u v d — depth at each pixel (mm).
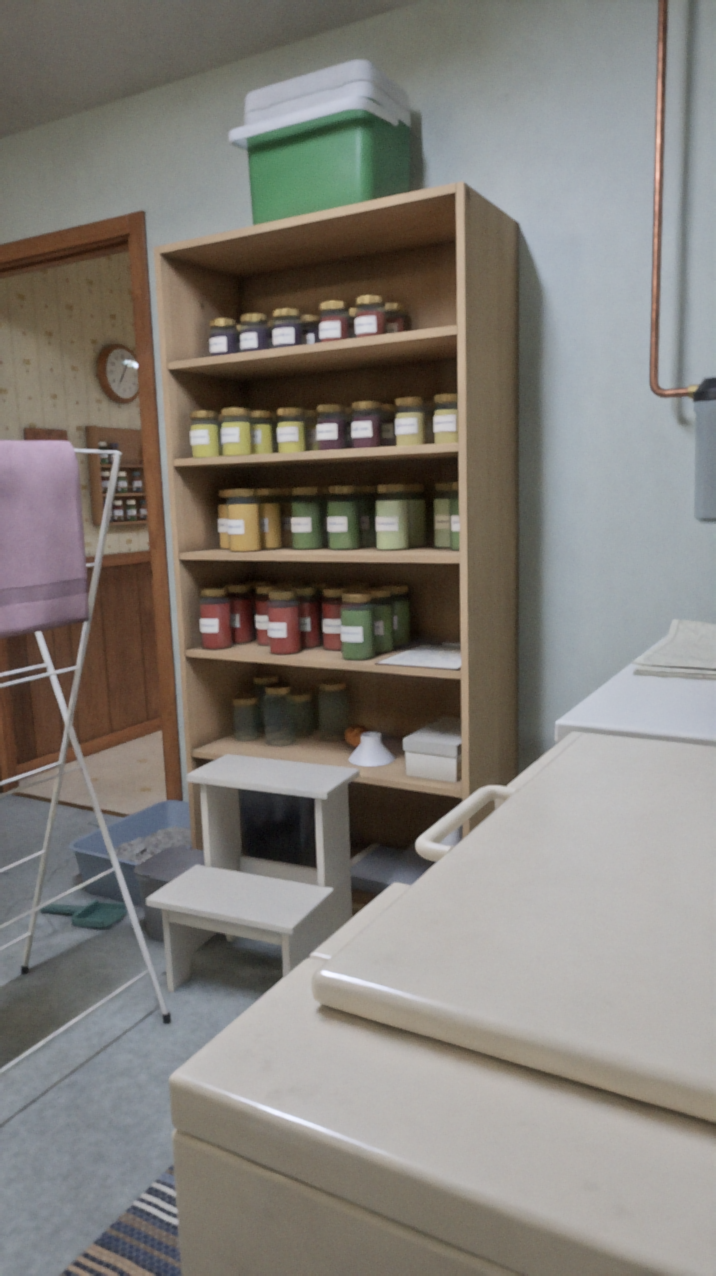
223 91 2602
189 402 2503
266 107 2195
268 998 489
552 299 2234
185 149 2698
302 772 2230
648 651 1483
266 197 2244
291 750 2567
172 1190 1534
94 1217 1486
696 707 1101
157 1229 1452
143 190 2799
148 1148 1641
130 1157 1620
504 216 2153
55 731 4019
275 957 2309
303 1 2264
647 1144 372
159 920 2394
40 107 2827
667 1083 384
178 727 3089
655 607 2230
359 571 2624
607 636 2302
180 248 2327
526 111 2193
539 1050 412
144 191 2797
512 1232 342
